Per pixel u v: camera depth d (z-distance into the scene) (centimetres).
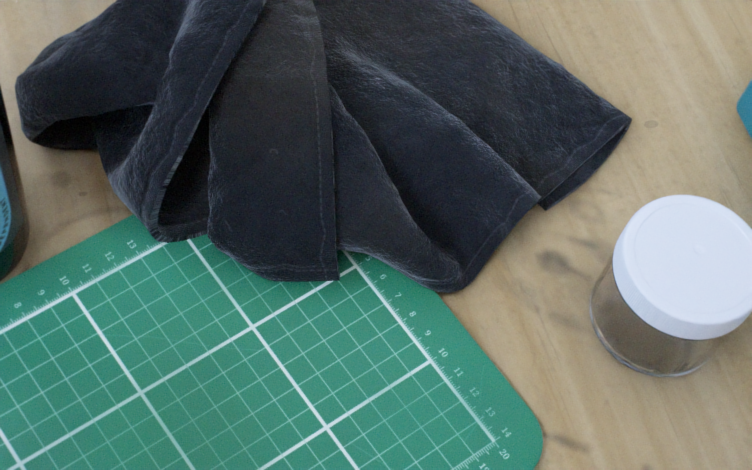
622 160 56.9
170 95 49.1
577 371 51.6
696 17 61.5
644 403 51.2
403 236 50.4
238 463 47.7
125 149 52.1
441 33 56.1
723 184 56.9
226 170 50.4
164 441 47.8
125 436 47.7
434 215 52.9
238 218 50.3
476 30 56.4
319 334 50.7
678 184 56.7
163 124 49.3
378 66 54.5
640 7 61.4
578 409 50.8
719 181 57.0
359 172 50.4
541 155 55.3
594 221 55.2
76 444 47.3
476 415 49.8
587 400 51.0
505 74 55.9
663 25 61.1
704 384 52.0
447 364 50.7
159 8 51.3
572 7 60.9
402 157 51.9
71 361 48.9
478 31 56.4
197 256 51.7
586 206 55.5
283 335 50.5
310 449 48.3
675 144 57.7
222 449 47.9
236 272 51.6
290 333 50.5
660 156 57.3
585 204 55.5
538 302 52.9
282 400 49.1
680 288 47.8
